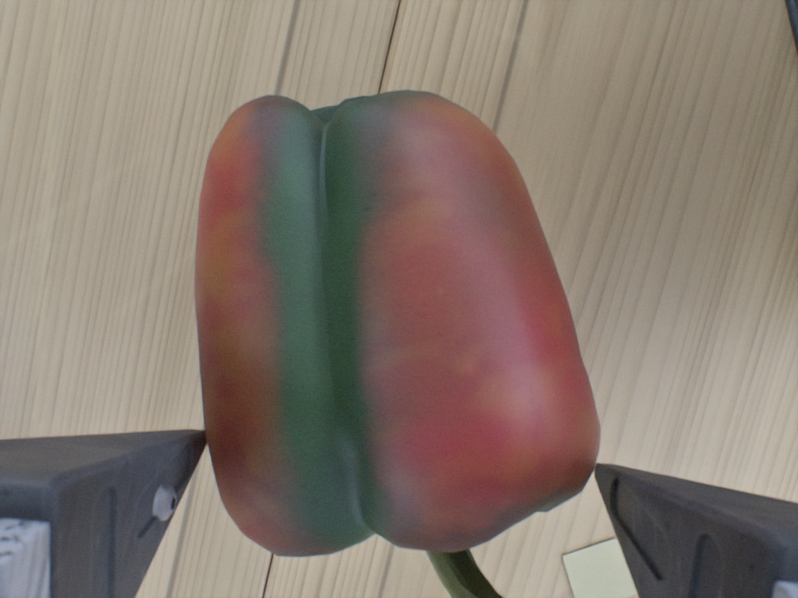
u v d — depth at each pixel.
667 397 0.177
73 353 0.163
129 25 0.156
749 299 0.176
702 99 0.169
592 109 0.167
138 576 0.096
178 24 0.157
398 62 0.162
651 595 0.098
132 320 0.163
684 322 0.175
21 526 0.067
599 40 0.165
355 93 0.162
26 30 0.154
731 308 0.176
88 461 0.080
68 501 0.072
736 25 0.168
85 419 0.165
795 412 0.180
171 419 0.166
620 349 0.174
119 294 0.162
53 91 0.156
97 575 0.083
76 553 0.075
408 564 0.176
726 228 0.173
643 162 0.170
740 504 0.089
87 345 0.163
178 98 0.158
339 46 0.160
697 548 0.086
